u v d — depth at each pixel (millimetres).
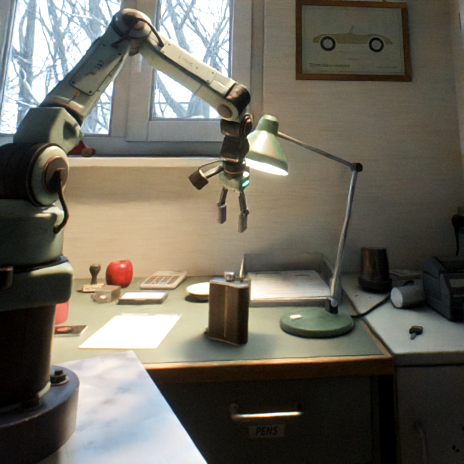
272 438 835
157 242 1517
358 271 1556
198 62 841
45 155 587
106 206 1527
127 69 1741
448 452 856
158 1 1812
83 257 1486
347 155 1642
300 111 1662
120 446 524
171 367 831
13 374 520
